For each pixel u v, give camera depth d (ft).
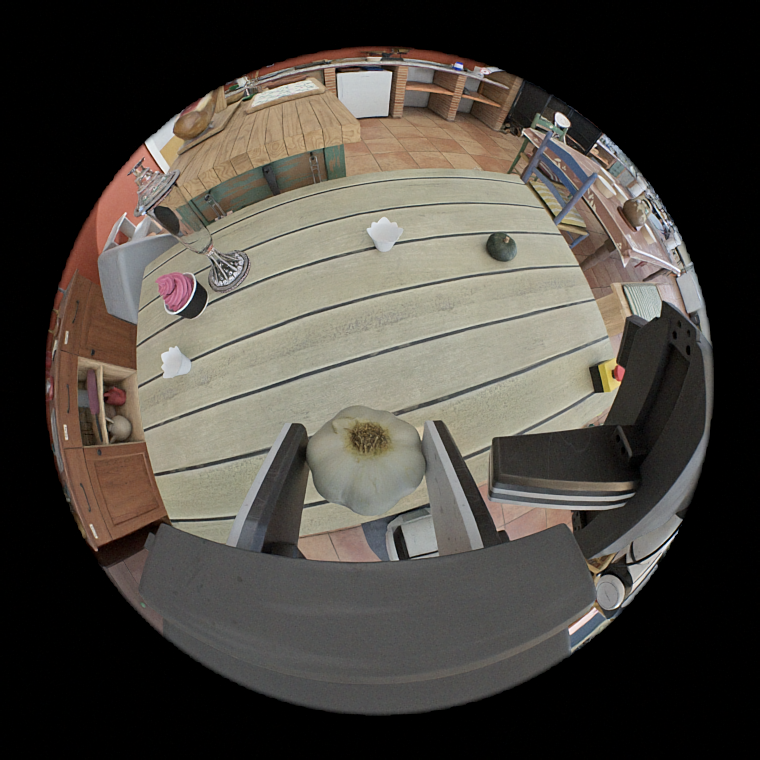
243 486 1.217
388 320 1.365
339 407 1.298
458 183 1.547
